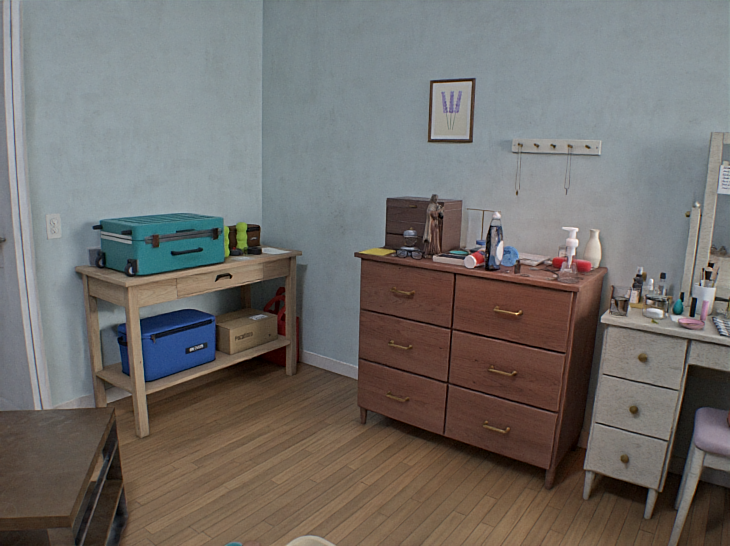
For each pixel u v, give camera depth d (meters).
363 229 2.985
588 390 2.371
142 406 2.375
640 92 2.059
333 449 2.378
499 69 2.393
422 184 2.723
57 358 2.476
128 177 2.656
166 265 2.387
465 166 2.569
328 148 3.045
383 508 1.964
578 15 2.149
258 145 3.333
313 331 3.329
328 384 3.086
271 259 2.885
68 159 2.390
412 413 2.383
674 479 2.129
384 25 2.708
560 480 2.150
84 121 2.423
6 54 1.753
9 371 2.085
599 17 2.101
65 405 2.526
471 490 2.086
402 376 2.386
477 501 2.013
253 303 3.495
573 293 1.901
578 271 2.110
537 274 2.042
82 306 2.550
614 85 2.114
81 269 2.435
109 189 2.581
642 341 1.781
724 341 1.611
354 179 2.970
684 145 1.994
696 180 1.988
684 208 2.030
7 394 2.129
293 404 2.814
